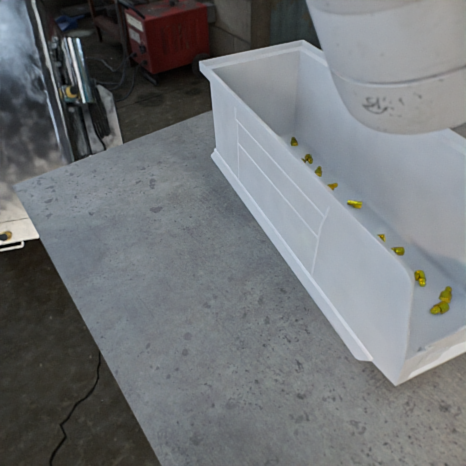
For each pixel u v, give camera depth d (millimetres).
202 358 331
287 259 399
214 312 363
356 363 323
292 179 345
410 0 126
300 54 487
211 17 2630
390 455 275
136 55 2582
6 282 1482
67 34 3392
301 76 500
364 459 274
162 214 461
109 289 387
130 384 318
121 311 368
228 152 484
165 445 285
